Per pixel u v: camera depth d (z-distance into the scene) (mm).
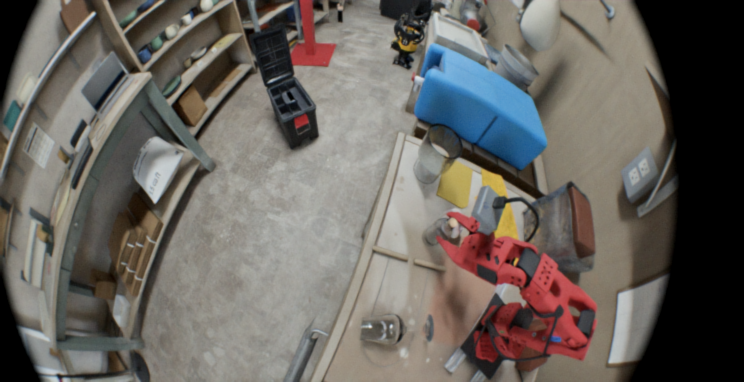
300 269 1103
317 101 1656
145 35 767
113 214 947
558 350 80
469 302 313
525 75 453
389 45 2115
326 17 2352
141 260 870
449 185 422
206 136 1550
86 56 344
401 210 403
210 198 1295
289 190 1311
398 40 1700
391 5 2346
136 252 846
